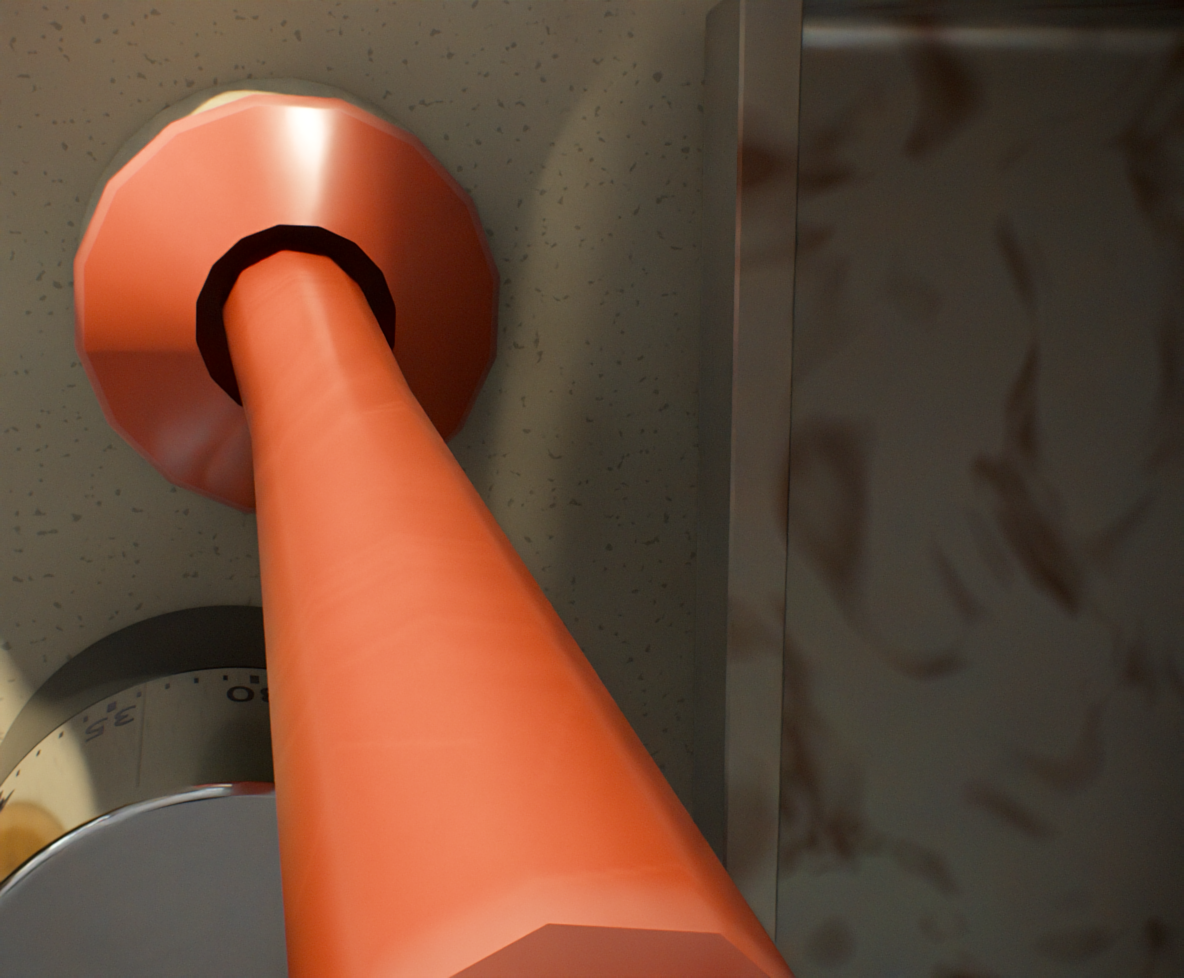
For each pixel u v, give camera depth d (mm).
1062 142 267
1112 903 302
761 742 205
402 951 58
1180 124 271
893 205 264
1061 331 275
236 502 222
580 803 66
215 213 207
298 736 83
